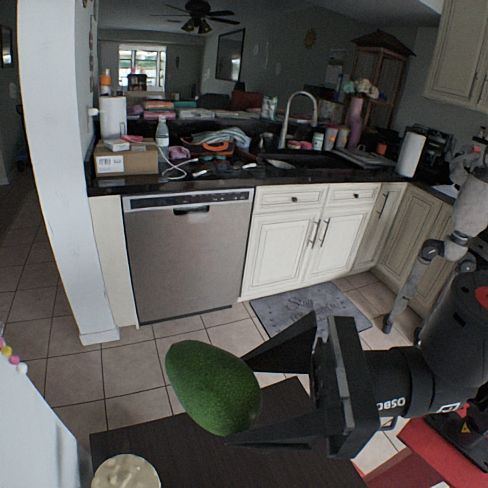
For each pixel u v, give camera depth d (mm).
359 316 1841
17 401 225
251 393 211
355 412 159
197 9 2986
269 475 365
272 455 394
